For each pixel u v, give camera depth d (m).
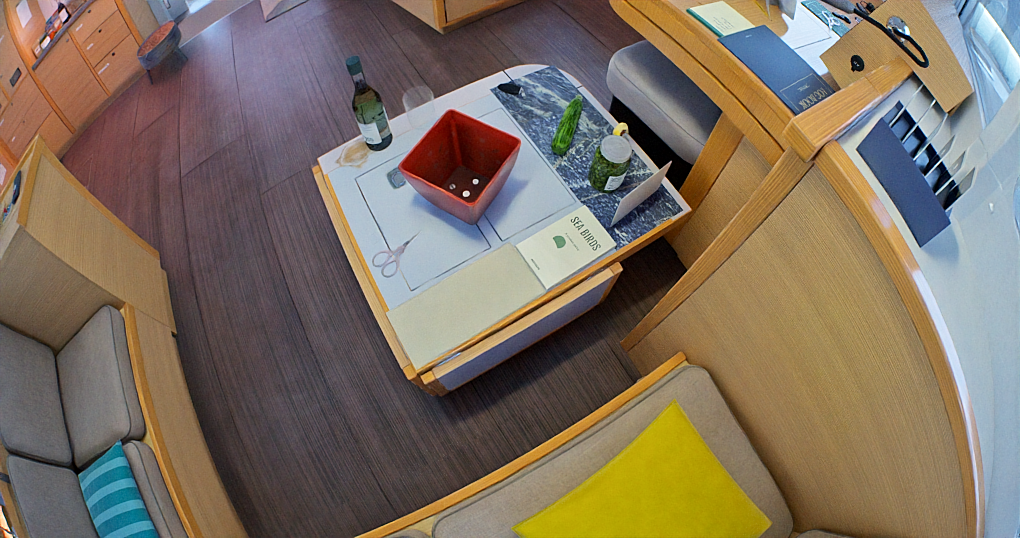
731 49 0.746
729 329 0.751
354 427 1.209
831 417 0.544
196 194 1.527
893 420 0.400
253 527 1.041
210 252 1.422
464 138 1.019
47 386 0.638
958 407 0.265
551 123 1.153
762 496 0.733
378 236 1.020
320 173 1.119
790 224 0.501
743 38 0.768
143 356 0.959
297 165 1.570
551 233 1.011
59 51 1.109
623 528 0.631
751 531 0.628
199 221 1.475
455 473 1.168
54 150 1.588
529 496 0.755
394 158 1.106
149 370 0.961
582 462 0.784
